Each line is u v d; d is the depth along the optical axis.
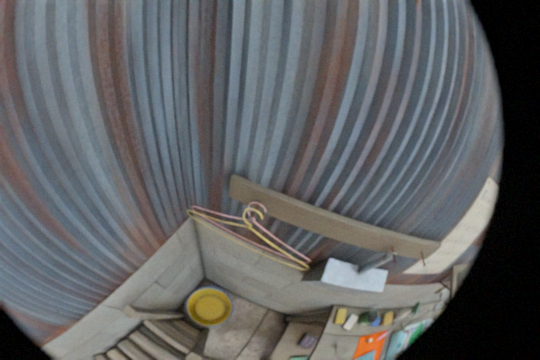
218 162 0.420
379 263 0.212
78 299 0.186
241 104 0.312
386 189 0.212
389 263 0.244
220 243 0.632
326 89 0.220
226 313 0.894
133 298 0.391
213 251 0.728
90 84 0.196
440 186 0.130
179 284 0.750
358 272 0.270
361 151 0.222
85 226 0.229
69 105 0.178
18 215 0.104
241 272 0.708
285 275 0.514
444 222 0.114
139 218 0.370
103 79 0.209
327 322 0.385
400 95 0.154
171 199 0.483
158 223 0.444
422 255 0.136
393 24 0.119
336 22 0.167
